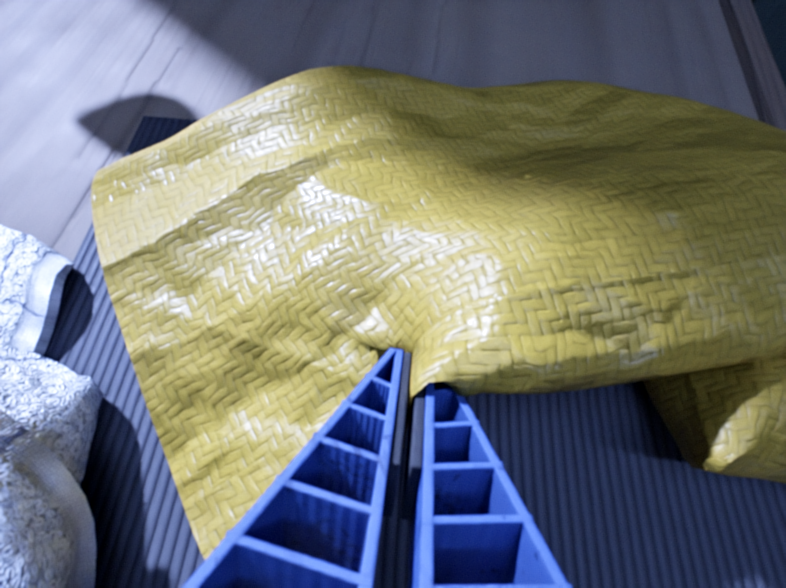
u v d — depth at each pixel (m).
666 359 0.089
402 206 0.114
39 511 0.086
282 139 0.129
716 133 0.133
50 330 0.128
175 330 0.114
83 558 0.095
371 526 0.056
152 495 0.112
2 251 0.131
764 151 0.119
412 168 0.125
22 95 0.181
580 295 0.086
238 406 0.105
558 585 0.052
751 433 0.094
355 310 0.101
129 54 0.196
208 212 0.123
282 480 0.060
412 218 0.111
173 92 0.186
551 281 0.086
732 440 0.095
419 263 0.099
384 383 0.083
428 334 0.090
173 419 0.108
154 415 0.110
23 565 0.079
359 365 0.099
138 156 0.134
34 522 0.084
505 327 0.082
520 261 0.089
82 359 0.128
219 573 0.050
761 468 0.099
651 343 0.087
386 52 0.204
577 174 0.113
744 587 0.108
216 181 0.125
